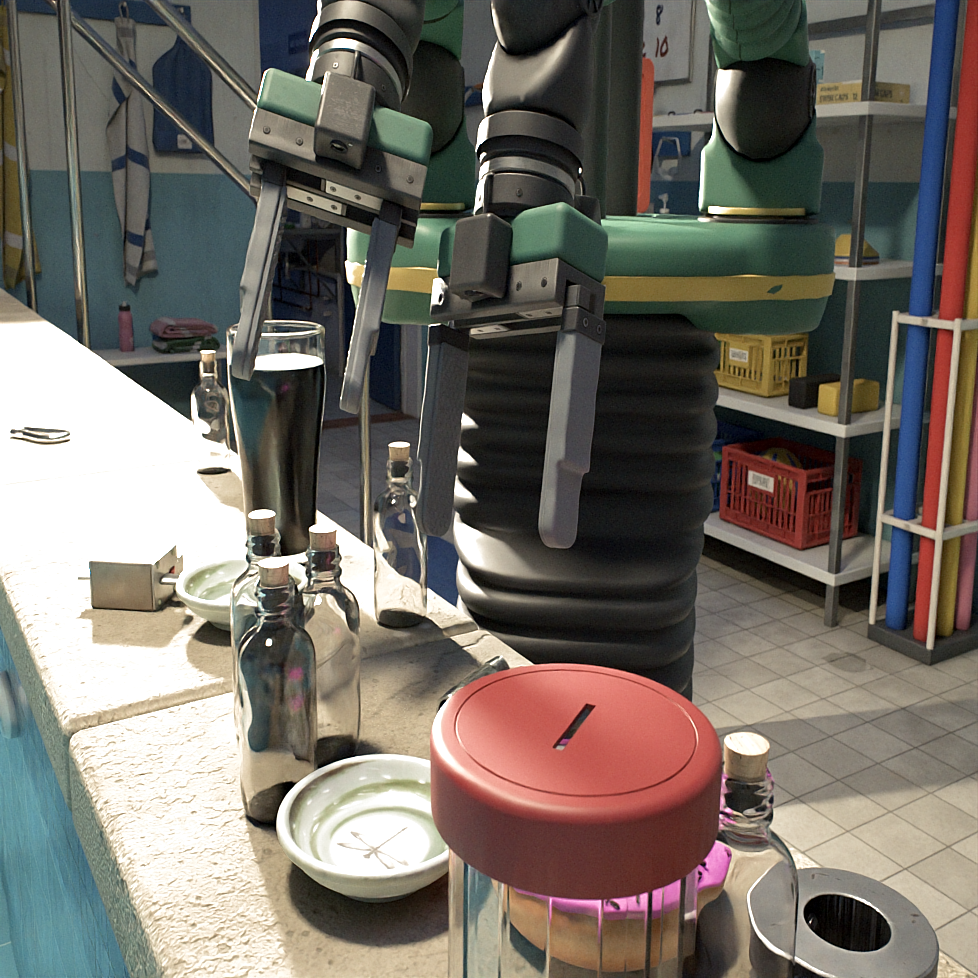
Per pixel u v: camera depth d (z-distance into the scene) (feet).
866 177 10.468
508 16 2.149
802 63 3.600
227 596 2.544
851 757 8.712
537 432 3.925
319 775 1.685
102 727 2.011
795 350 12.513
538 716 1.129
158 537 3.058
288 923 1.490
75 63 16.577
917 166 11.527
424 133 2.178
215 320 18.371
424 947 1.446
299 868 1.608
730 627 11.220
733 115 3.696
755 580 12.564
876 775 8.454
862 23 11.858
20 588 2.668
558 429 1.973
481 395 3.956
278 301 28.861
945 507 10.135
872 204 12.059
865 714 9.423
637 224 3.628
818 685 9.953
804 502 11.727
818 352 12.893
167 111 11.365
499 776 1.016
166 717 2.051
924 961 1.252
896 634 10.703
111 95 16.648
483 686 1.195
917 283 10.223
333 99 2.074
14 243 16.134
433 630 2.461
